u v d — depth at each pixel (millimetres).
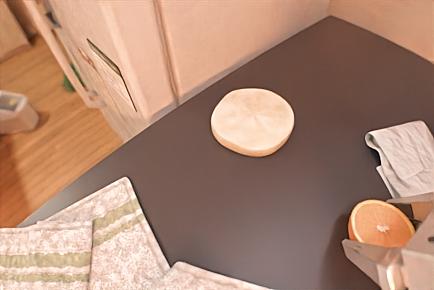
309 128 317
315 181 263
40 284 167
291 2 481
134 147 297
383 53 470
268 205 245
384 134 285
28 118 1438
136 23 247
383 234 180
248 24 416
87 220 227
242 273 200
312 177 266
